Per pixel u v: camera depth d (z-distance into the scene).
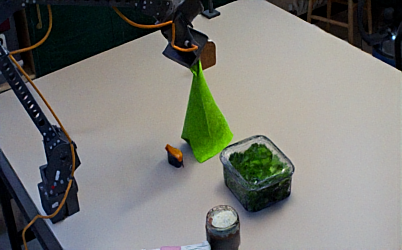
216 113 1.868
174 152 1.831
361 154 1.824
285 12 2.648
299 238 1.569
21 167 1.896
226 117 2.035
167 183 1.785
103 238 1.621
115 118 2.079
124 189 1.777
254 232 1.599
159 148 1.925
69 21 2.853
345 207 1.646
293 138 1.915
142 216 1.680
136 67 2.352
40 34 2.785
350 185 1.717
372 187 1.702
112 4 1.561
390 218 1.597
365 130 1.919
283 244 1.556
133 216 1.682
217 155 1.874
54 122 2.088
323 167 1.790
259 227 1.613
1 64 1.486
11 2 1.418
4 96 2.257
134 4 1.587
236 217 1.527
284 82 2.185
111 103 2.158
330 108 2.032
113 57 2.432
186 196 1.734
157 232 1.626
